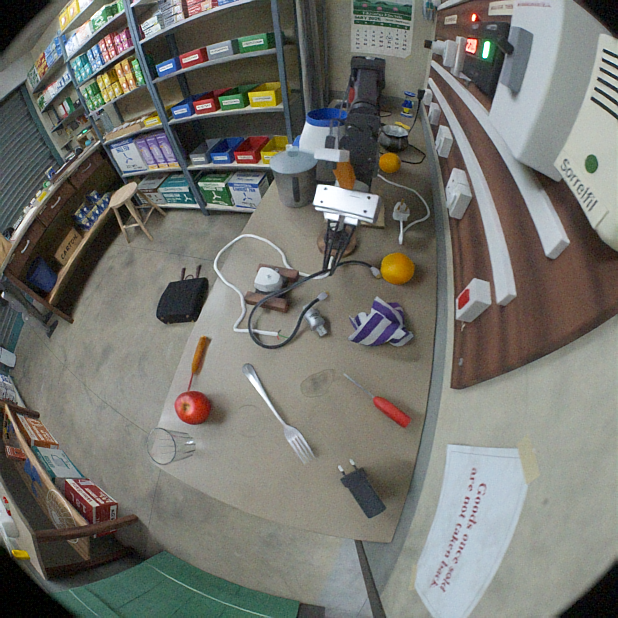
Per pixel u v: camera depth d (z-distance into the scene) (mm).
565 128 78
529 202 153
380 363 429
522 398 157
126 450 1021
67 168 1116
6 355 1104
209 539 802
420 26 578
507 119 123
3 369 1086
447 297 428
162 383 1236
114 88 808
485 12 123
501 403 187
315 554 780
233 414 394
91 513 592
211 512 891
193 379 425
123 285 1590
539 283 148
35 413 979
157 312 1326
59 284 1264
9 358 1144
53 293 1223
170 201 1817
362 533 283
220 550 771
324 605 577
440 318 444
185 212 1921
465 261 323
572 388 101
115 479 913
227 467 348
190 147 1578
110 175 1807
